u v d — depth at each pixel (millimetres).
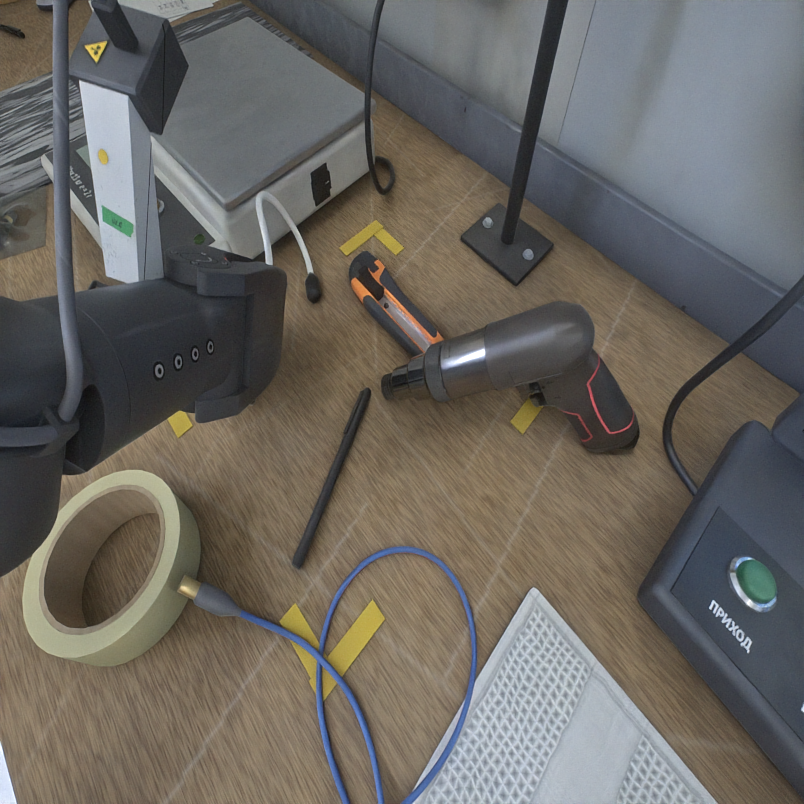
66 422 148
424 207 518
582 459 358
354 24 626
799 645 257
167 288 235
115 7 192
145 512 328
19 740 261
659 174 419
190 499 336
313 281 432
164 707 270
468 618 294
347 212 511
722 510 297
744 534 289
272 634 291
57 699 271
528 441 365
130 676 278
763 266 388
